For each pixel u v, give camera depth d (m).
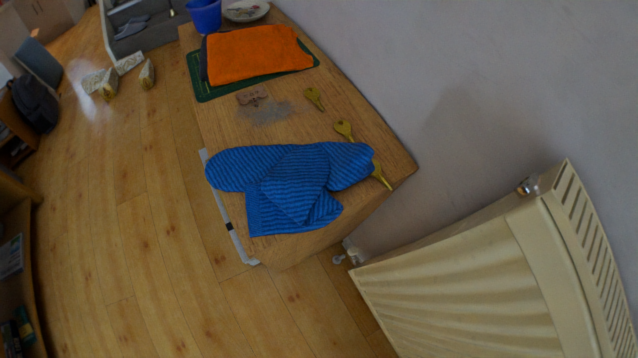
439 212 0.337
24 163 0.803
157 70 1.233
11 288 0.397
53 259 0.629
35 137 0.850
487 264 0.177
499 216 0.150
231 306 0.722
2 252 0.437
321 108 0.364
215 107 0.351
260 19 0.494
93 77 1.061
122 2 1.073
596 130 0.098
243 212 0.280
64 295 0.572
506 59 0.157
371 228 0.600
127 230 0.784
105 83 1.009
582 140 0.113
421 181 0.353
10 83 0.578
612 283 0.071
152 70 1.188
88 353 0.486
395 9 0.247
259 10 0.501
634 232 0.070
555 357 0.098
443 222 0.336
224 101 0.358
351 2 0.309
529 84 0.147
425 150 0.319
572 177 0.114
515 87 0.162
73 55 1.347
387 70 0.319
